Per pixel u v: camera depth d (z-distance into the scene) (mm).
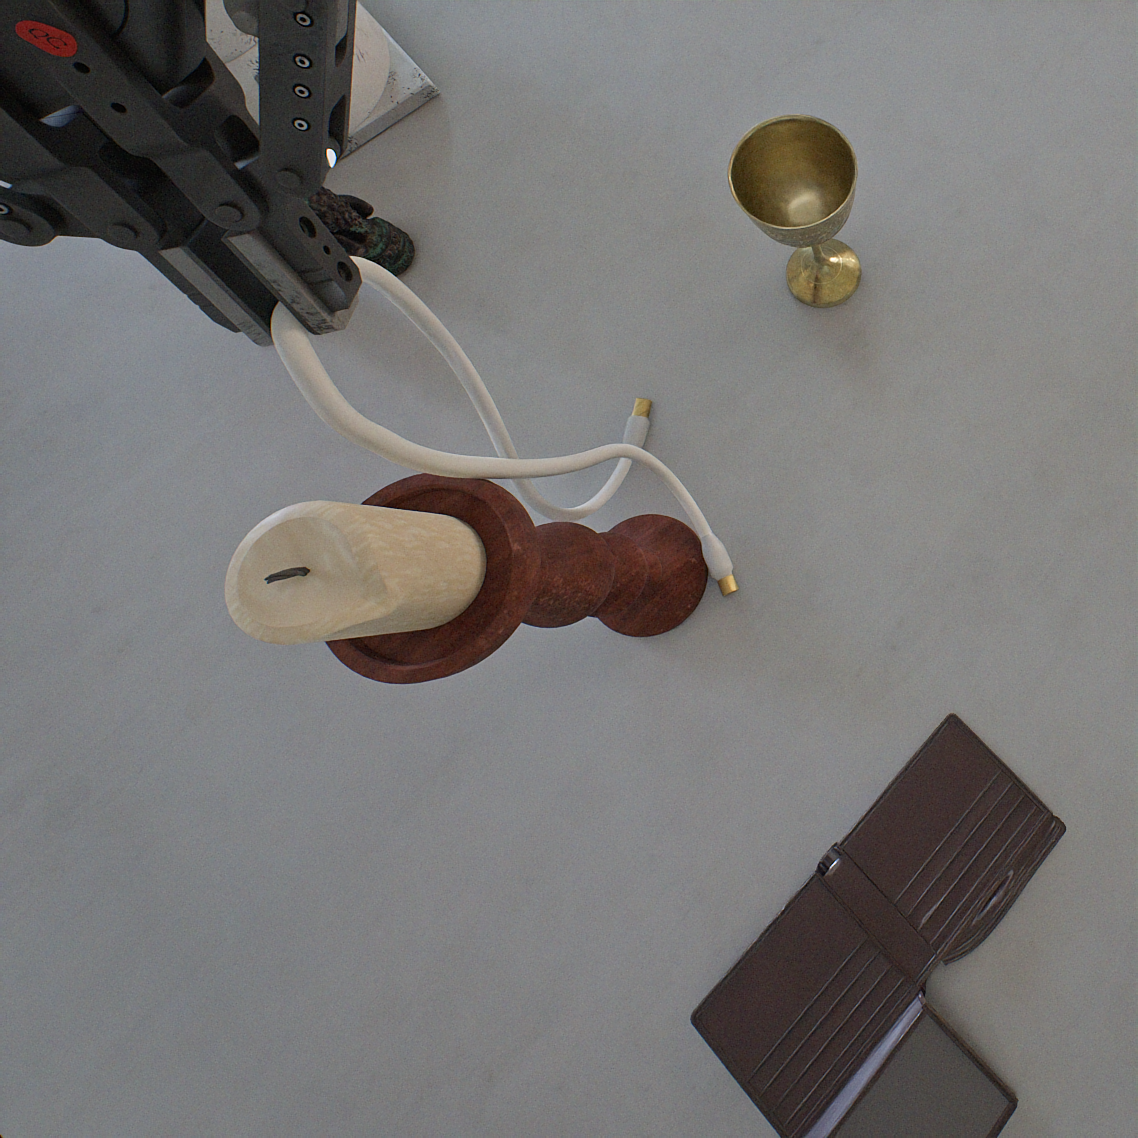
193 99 187
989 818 442
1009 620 479
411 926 425
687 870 435
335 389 223
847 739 457
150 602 467
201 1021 411
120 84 170
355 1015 413
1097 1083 414
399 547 222
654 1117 404
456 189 549
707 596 477
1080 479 505
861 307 533
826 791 449
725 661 467
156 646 460
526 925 426
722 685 463
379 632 229
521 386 510
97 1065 405
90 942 419
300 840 434
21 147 173
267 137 188
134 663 457
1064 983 426
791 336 526
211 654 460
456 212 544
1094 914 435
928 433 510
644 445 502
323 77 182
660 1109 405
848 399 515
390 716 453
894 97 581
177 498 484
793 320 529
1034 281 543
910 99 581
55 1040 407
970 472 504
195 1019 411
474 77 575
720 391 514
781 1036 409
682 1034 414
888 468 503
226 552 476
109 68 167
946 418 513
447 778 445
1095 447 511
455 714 454
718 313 529
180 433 495
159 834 434
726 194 554
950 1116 401
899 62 590
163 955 419
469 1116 403
